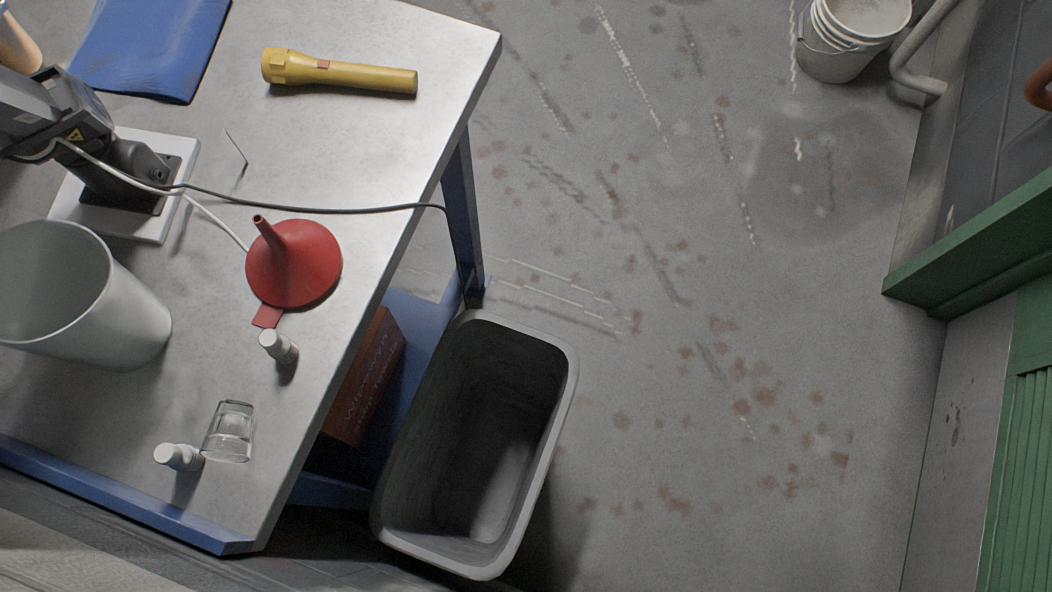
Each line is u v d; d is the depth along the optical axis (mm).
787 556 1538
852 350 1704
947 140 1709
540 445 1307
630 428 1624
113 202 779
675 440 1617
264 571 640
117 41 866
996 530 1274
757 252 1785
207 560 591
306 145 831
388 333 1307
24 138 613
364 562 967
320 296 756
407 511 1219
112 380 729
